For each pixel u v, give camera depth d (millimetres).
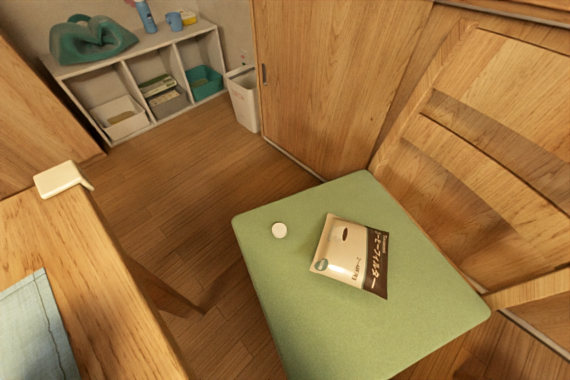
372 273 447
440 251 567
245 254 541
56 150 1127
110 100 1491
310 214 592
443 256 529
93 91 1405
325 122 903
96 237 275
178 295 657
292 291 485
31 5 1092
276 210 605
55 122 1063
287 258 526
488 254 729
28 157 1072
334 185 650
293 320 454
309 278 498
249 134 1442
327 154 1004
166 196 1177
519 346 782
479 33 402
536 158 515
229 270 951
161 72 1601
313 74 812
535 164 522
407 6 514
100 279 246
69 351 208
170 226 1076
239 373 752
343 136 875
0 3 1034
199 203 1148
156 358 205
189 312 733
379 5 551
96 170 1293
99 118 1490
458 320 450
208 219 1094
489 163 440
